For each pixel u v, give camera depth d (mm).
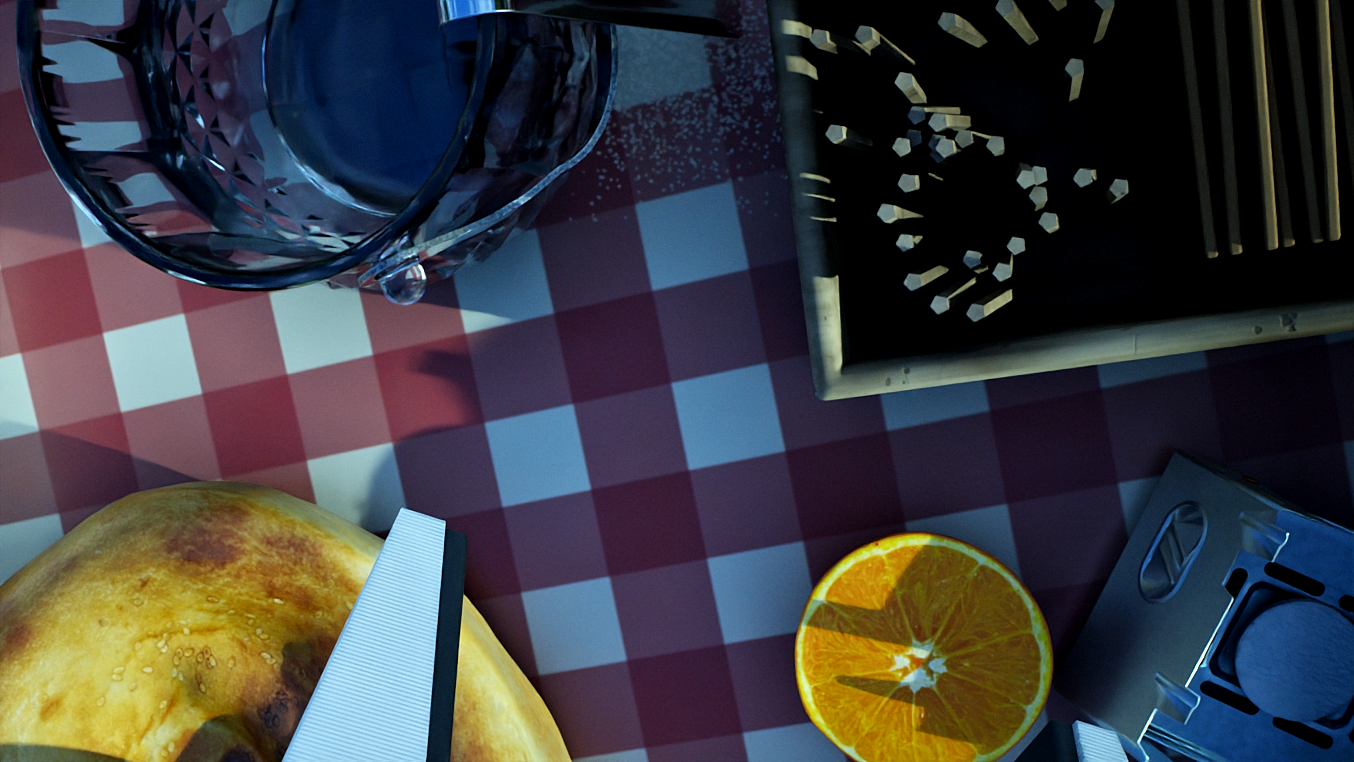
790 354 641
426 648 148
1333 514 603
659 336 652
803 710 658
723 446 652
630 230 649
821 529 647
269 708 683
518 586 679
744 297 642
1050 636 632
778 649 657
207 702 692
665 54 636
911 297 620
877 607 614
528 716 660
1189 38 530
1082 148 599
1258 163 527
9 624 690
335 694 142
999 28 600
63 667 690
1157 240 597
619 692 675
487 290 665
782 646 657
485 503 678
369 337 680
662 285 649
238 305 691
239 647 684
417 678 146
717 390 649
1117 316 602
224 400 699
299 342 687
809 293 563
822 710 625
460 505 680
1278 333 530
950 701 613
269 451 697
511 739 654
